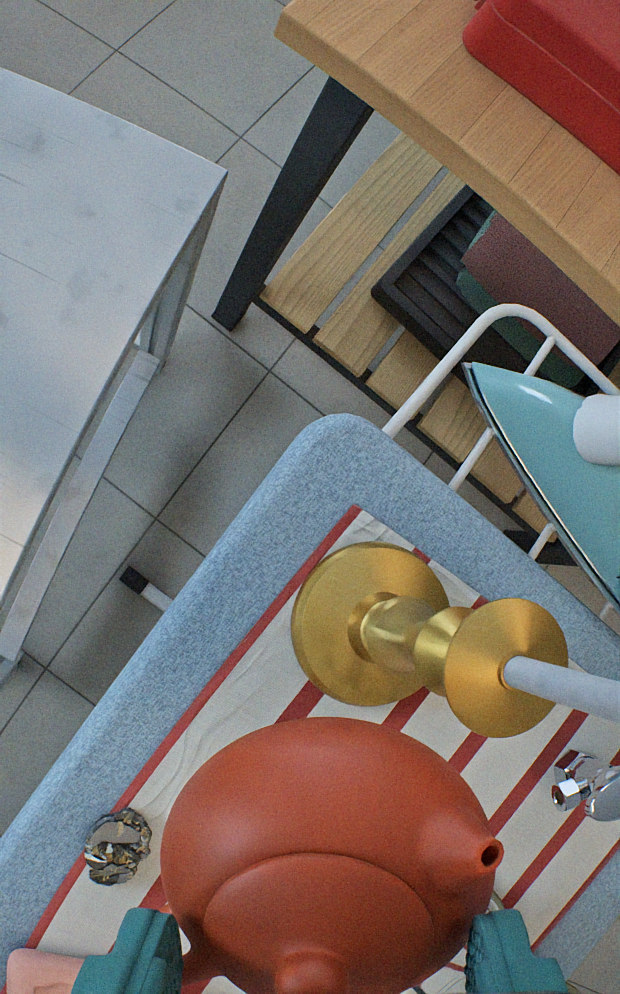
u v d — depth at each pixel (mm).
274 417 1322
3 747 1204
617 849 466
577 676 228
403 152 1156
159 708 406
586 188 497
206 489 1294
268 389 1321
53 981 358
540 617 280
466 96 479
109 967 137
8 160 551
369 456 435
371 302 1135
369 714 430
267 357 1322
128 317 570
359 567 416
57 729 1226
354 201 1135
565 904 456
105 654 1249
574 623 461
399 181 1152
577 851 458
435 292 1115
